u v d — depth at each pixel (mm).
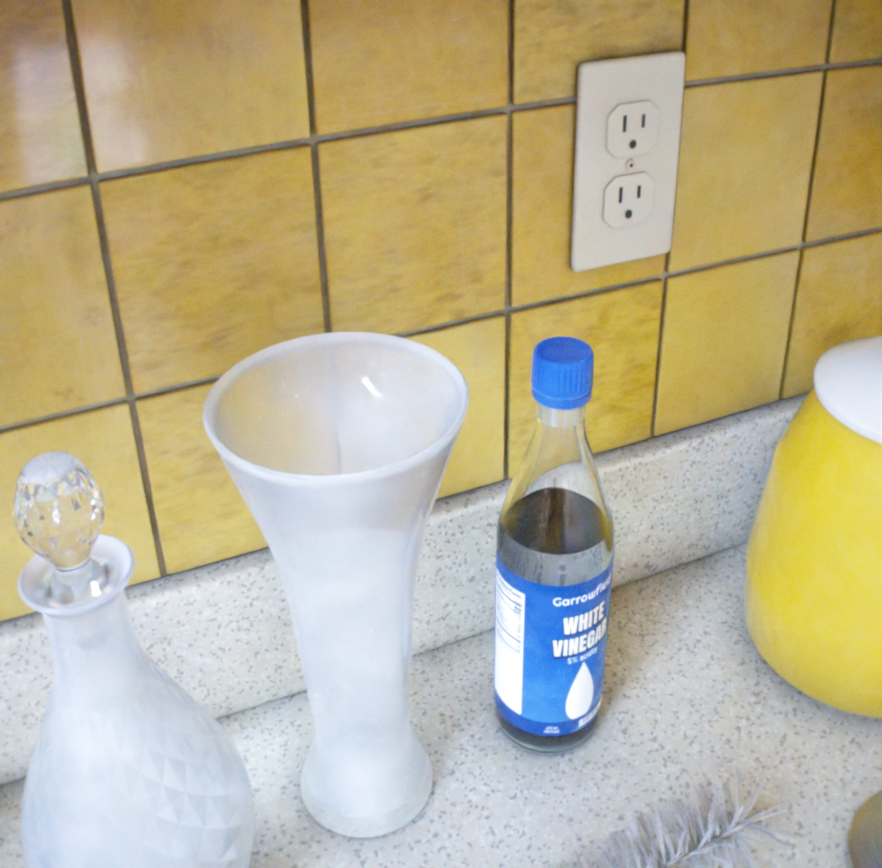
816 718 636
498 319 613
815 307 713
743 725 634
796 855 556
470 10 521
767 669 672
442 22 518
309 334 568
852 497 581
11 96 454
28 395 520
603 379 665
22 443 530
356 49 507
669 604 726
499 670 610
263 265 540
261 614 625
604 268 627
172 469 572
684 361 686
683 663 680
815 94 631
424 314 592
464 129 550
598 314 640
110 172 488
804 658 630
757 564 659
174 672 619
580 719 608
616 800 592
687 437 710
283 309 556
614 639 700
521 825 581
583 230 602
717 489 736
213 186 510
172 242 515
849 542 584
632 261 633
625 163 592
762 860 554
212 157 508
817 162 656
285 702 662
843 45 622
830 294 713
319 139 526
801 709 642
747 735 627
